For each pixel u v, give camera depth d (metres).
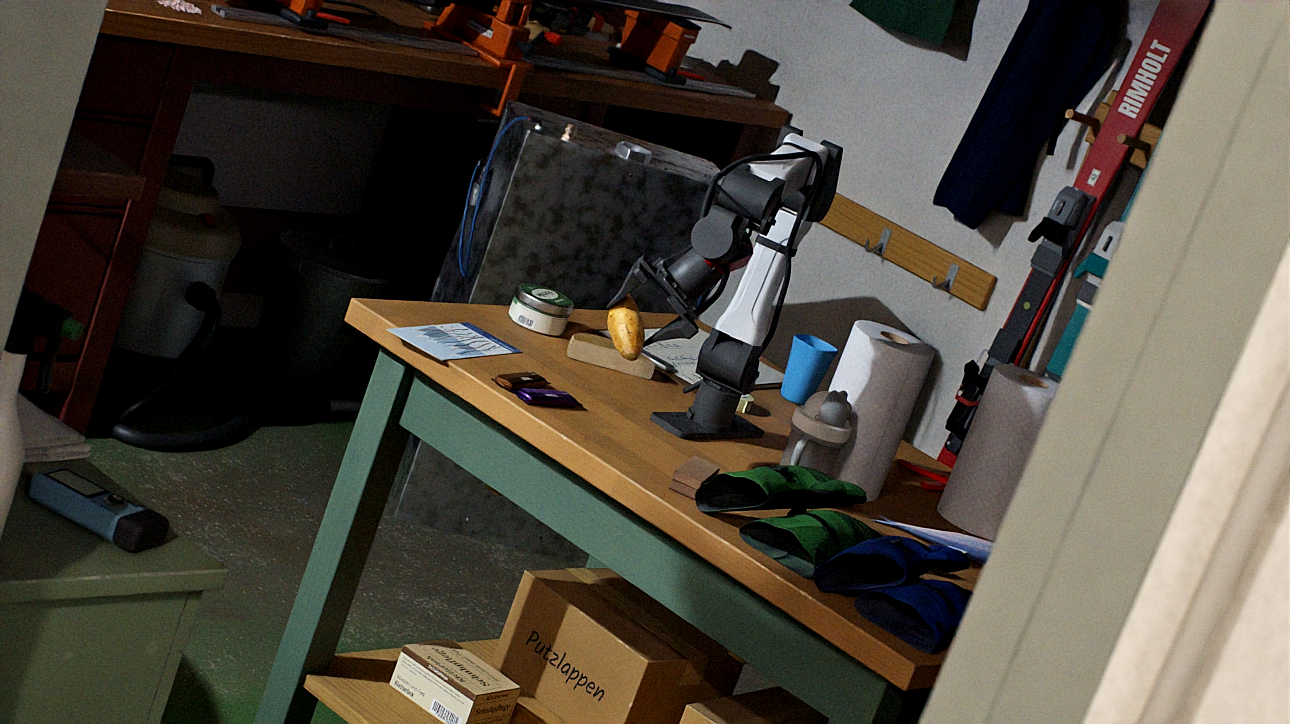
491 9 5.595
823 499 3.620
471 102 5.576
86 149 2.280
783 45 6.316
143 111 4.947
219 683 4.391
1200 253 1.239
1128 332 1.262
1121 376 1.264
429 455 5.358
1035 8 5.771
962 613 3.433
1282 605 1.214
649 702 4.174
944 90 6.029
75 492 2.495
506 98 5.538
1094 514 1.272
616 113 6.532
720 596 3.580
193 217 5.478
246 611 4.700
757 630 3.540
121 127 4.926
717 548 3.508
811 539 3.481
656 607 4.361
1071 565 1.280
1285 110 1.213
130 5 4.814
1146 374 1.256
